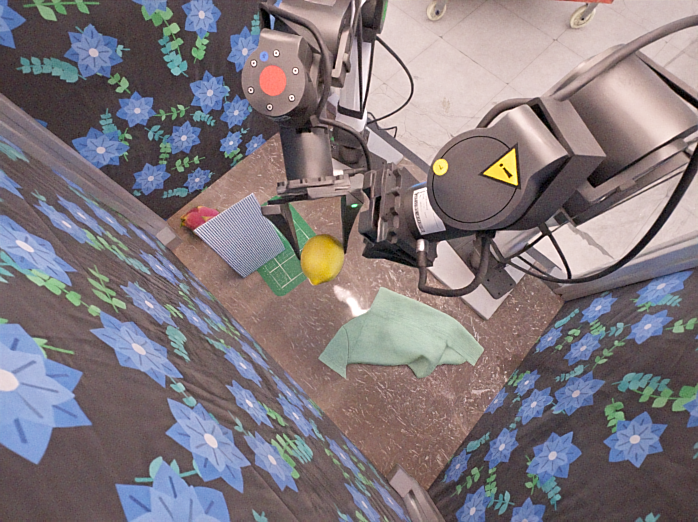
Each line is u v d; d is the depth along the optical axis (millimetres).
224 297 755
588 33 2120
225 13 568
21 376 146
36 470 119
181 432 211
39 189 371
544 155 155
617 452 366
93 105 511
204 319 501
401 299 758
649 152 181
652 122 175
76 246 323
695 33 2152
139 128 594
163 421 205
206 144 739
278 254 789
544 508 390
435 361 694
